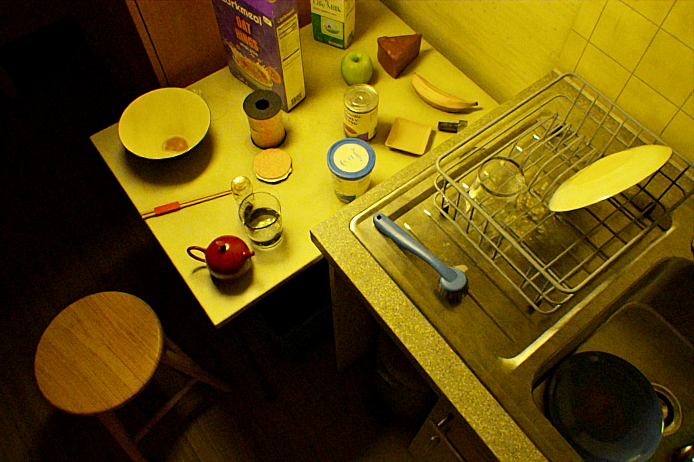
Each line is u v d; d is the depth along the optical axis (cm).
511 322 85.2
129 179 117.5
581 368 95.5
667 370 96.5
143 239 194.2
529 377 80.5
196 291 105.2
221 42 133.8
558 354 86.0
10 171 207.9
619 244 92.0
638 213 95.0
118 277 187.1
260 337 177.3
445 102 124.8
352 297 126.7
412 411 156.2
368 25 141.2
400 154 121.3
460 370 81.1
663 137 98.5
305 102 128.4
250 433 163.0
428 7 134.3
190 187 116.7
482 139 101.7
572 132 103.1
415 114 126.9
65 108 223.1
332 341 176.8
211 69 137.8
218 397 168.0
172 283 186.2
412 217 94.2
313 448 161.1
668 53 89.2
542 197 92.4
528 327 84.9
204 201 115.0
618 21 93.4
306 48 137.0
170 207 113.2
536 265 75.9
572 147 101.3
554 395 92.8
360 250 90.6
